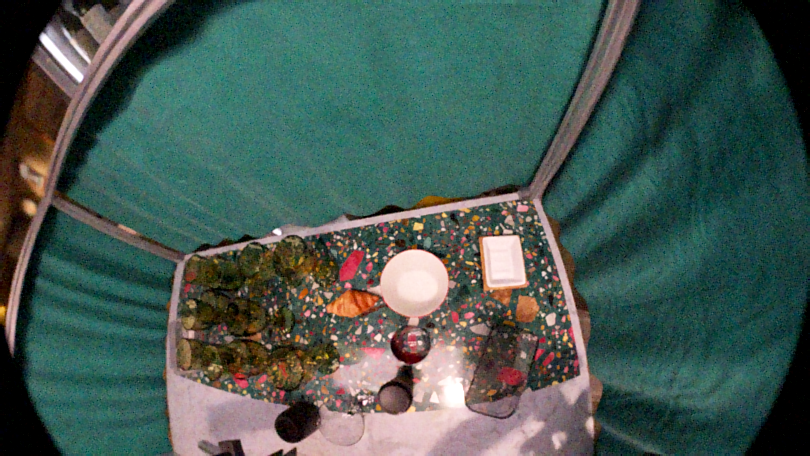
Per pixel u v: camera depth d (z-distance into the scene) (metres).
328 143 0.364
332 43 0.211
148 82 0.156
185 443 0.355
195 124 0.248
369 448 0.359
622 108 0.218
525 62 0.253
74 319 0.204
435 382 0.409
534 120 0.365
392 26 0.210
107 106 0.146
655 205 0.209
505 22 0.196
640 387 0.206
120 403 0.252
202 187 0.397
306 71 0.244
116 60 0.089
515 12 0.184
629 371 0.233
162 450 0.296
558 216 0.496
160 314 0.547
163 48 0.134
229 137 0.297
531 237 0.505
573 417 0.312
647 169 0.205
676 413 0.120
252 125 0.300
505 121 0.365
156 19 0.100
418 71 0.272
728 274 0.092
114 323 0.344
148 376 0.412
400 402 0.317
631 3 0.105
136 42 0.103
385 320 0.483
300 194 0.488
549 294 0.442
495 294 0.467
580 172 0.365
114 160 0.236
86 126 0.137
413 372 0.425
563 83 0.274
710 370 0.085
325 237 0.598
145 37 0.107
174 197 0.406
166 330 0.548
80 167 0.190
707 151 0.108
